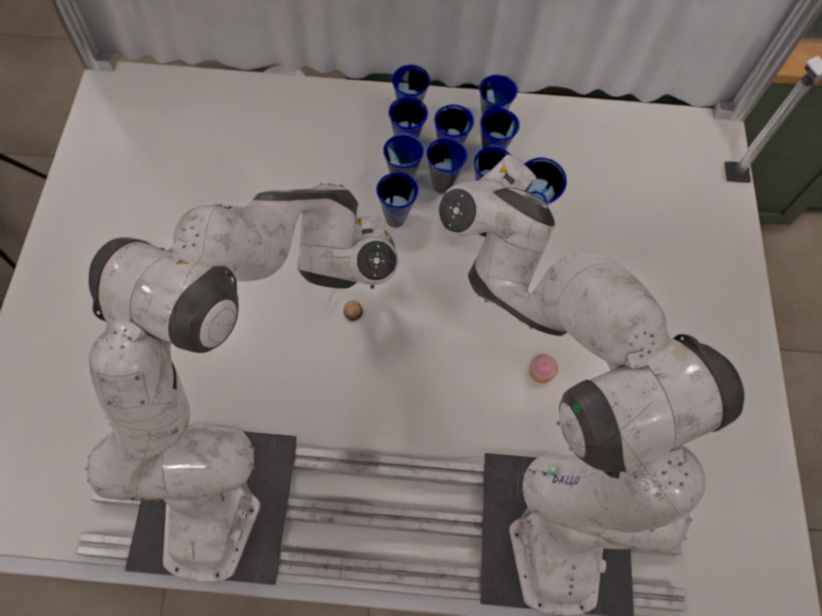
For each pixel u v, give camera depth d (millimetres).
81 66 2960
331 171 1854
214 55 1991
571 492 1060
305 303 1692
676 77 1925
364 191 1830
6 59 2968
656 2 1691
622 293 853
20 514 1477
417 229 1784
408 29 1825
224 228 968
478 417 1582
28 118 2841
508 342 1660
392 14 1808
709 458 1553
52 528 1466
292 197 1131
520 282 1149
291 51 1926
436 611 1416
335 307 1689
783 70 1934
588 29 1798
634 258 1761
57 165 1846
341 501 1500
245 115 1926
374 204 1813
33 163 2750
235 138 1893
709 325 1687
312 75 2961
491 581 1395
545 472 1104
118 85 1962
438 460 1500
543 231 1119
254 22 1855
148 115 1920
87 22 1915
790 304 2552
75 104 1932
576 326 888
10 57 2973
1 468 1516
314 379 1613
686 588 1439
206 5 1826
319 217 1255
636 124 1937
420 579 1400
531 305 1010
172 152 1870
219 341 936
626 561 1415
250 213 1033
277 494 1458
